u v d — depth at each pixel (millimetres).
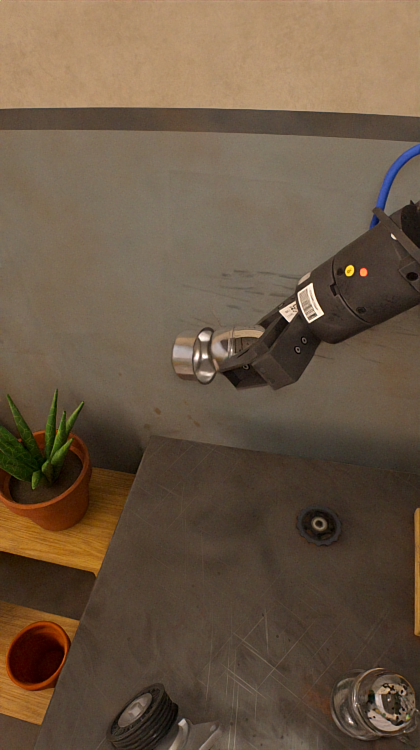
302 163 437
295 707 393
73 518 787
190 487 567
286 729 380
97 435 844
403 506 538
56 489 746
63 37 400
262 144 433
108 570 491
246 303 568
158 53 395
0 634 927
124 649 432
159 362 674
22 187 518
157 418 769
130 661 424
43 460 767
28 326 679
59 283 608
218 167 457
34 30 400
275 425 718
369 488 558
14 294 639
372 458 725
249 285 548
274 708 393
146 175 478
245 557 499
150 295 590
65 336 677
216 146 443
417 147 243
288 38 368
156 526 529
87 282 597
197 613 456
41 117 456
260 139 430
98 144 465
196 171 465
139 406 757
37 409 827
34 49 411
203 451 608
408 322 537
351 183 440
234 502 550
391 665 414
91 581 1342
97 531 803
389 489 556
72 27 393
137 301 602
